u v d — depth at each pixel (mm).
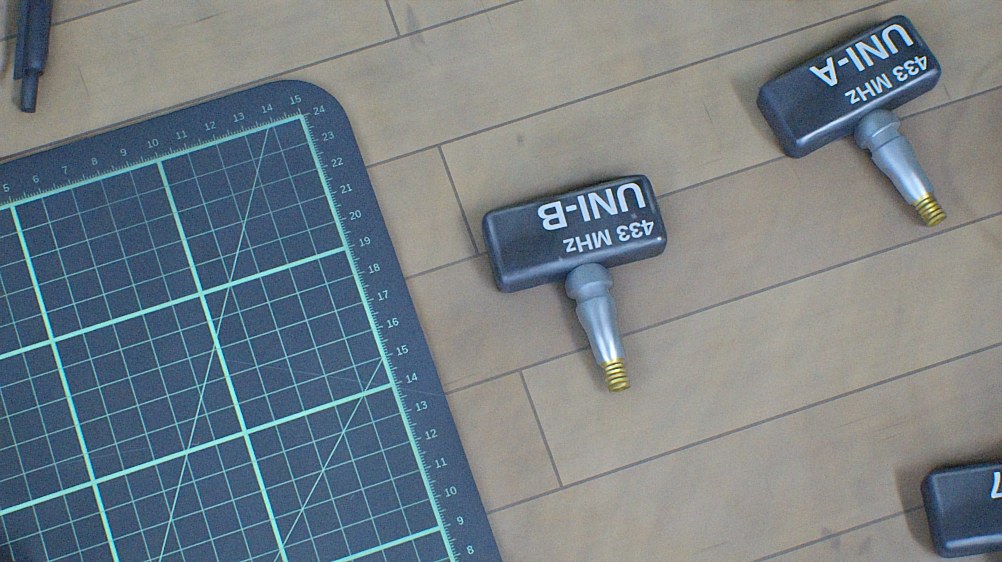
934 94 749
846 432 712
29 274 727
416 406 713
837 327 723
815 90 733
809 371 719
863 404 715
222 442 709
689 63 753
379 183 740
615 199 721
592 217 720
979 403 715
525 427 713
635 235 717
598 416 714
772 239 733
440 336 723
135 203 735
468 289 728
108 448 709
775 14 758
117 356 718
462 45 755
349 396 714
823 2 760
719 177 740
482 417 714
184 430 711
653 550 701
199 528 701
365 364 717
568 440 712
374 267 727
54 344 720
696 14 758
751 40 755
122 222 733
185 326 721
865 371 719
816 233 733
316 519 701
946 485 691
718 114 747
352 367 717
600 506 705
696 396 716
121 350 719
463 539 699
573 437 712
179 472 706
